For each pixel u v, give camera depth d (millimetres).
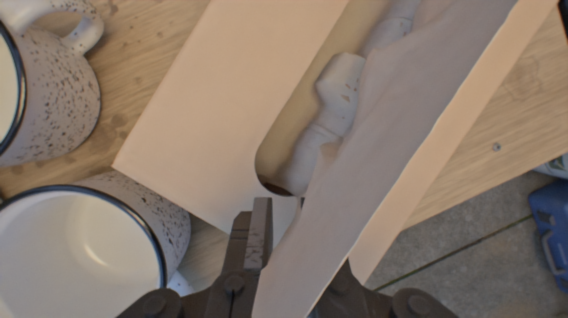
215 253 234
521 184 1043
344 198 60
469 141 241
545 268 1094
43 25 203
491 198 1039
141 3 207
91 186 156
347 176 67
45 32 175
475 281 1075
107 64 210
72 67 179
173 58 214
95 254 220
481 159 244
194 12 211
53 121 164
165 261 152
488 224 1051
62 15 204
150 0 207
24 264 172
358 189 55
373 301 81
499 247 1067
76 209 211
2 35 132
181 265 233
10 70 199
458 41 53
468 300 1083
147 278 220
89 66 202
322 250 54
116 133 216
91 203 215
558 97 243
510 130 243
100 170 218
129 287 214
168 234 173
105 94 213
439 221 1033
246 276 82
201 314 78
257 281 87
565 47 239
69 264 205
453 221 1037
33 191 141
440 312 73
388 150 53
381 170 51
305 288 51
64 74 169
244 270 84
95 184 161
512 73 237
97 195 144
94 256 219
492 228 1054
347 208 55
